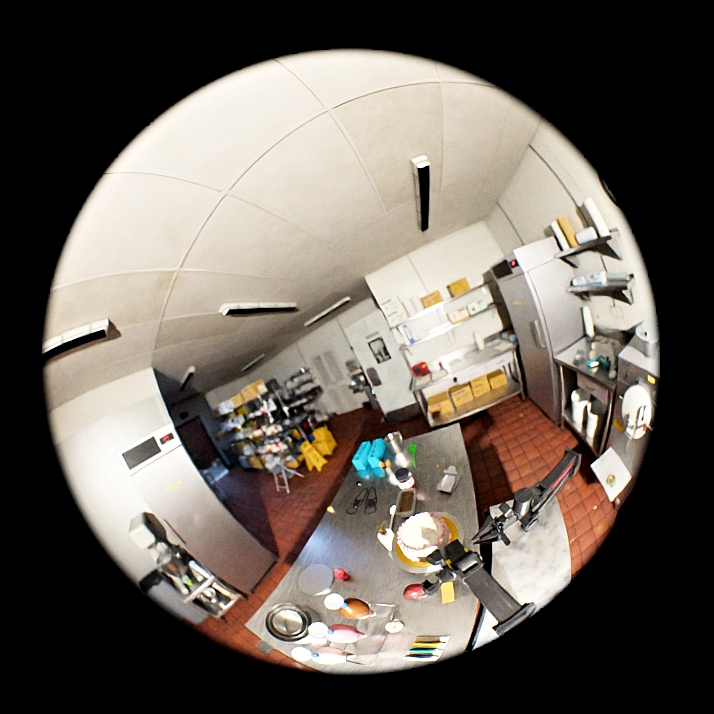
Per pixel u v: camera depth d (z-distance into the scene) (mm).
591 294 638
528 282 1087
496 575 207
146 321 878
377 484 1117
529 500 263
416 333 2982
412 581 366
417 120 369
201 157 254
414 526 519
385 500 938
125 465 554
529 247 978
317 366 6007
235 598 526
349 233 1506
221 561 775
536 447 1228
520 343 1730
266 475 3794
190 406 4736
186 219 508
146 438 856
